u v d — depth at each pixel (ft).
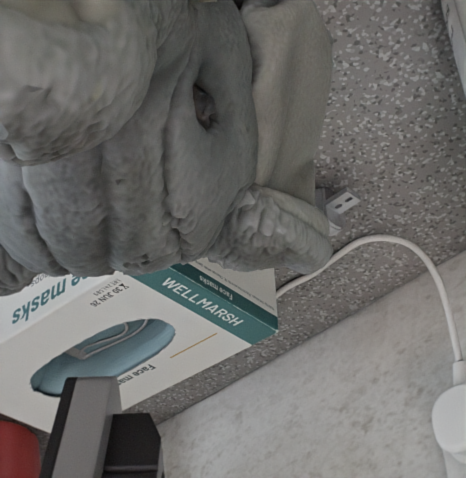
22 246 0.842
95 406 0.404
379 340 2.129
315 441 2.151
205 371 2.405
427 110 1.696
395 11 1.519
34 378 1.902
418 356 2.021
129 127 0.736
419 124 1.724
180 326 1.723
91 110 0.492
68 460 0.375
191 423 2.537
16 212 0.795
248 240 0.948
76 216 0.777
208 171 0.819
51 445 0.384
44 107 0.465
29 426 2.616
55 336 1.738
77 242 0.806
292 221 0.971
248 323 1.721
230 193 0.870
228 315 1.699
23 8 0.458
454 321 1.788
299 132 1.116
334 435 2.113
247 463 2.297
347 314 2.215
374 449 2.007
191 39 0.769
